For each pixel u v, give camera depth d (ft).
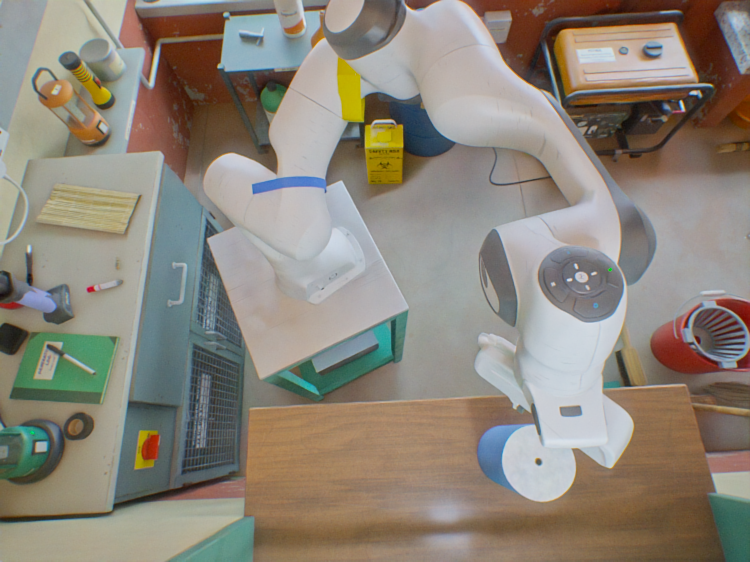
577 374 1.345
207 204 6.843
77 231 3.589
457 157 6.997
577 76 5.673
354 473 2.728
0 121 3.539
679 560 2.508
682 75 5.606
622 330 5.672
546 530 2.584
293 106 2.198
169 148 6.562
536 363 1.396
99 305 3.354
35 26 3.966
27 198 3.719
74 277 3.444
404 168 6.955
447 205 6.698
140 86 5.824
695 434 2.741
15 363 3.215
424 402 2.866
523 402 1.832
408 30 1.828
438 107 1.713
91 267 3.470
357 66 1.990
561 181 1.667
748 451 5.210
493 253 1.469
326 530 2.621
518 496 2.652
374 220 6.648
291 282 3.190
